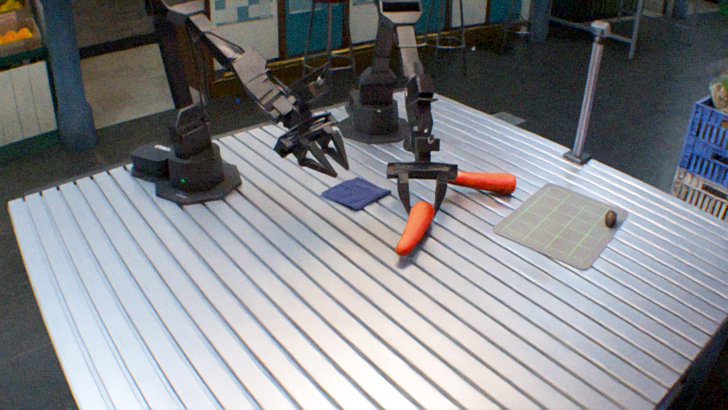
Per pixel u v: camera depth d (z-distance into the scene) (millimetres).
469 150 1517
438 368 837
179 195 1248
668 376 810
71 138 3134
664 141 3571
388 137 1551
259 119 3633
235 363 833
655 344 875
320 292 988
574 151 1487
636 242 1145
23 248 1061
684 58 5760
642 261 1084
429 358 855
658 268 1063
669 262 1081
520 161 1469
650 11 8476
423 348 874
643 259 1091
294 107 1048
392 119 1561
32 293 2049
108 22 4954
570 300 979
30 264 1016
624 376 816
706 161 1642
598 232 1172
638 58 5524
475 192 1315
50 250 1061
